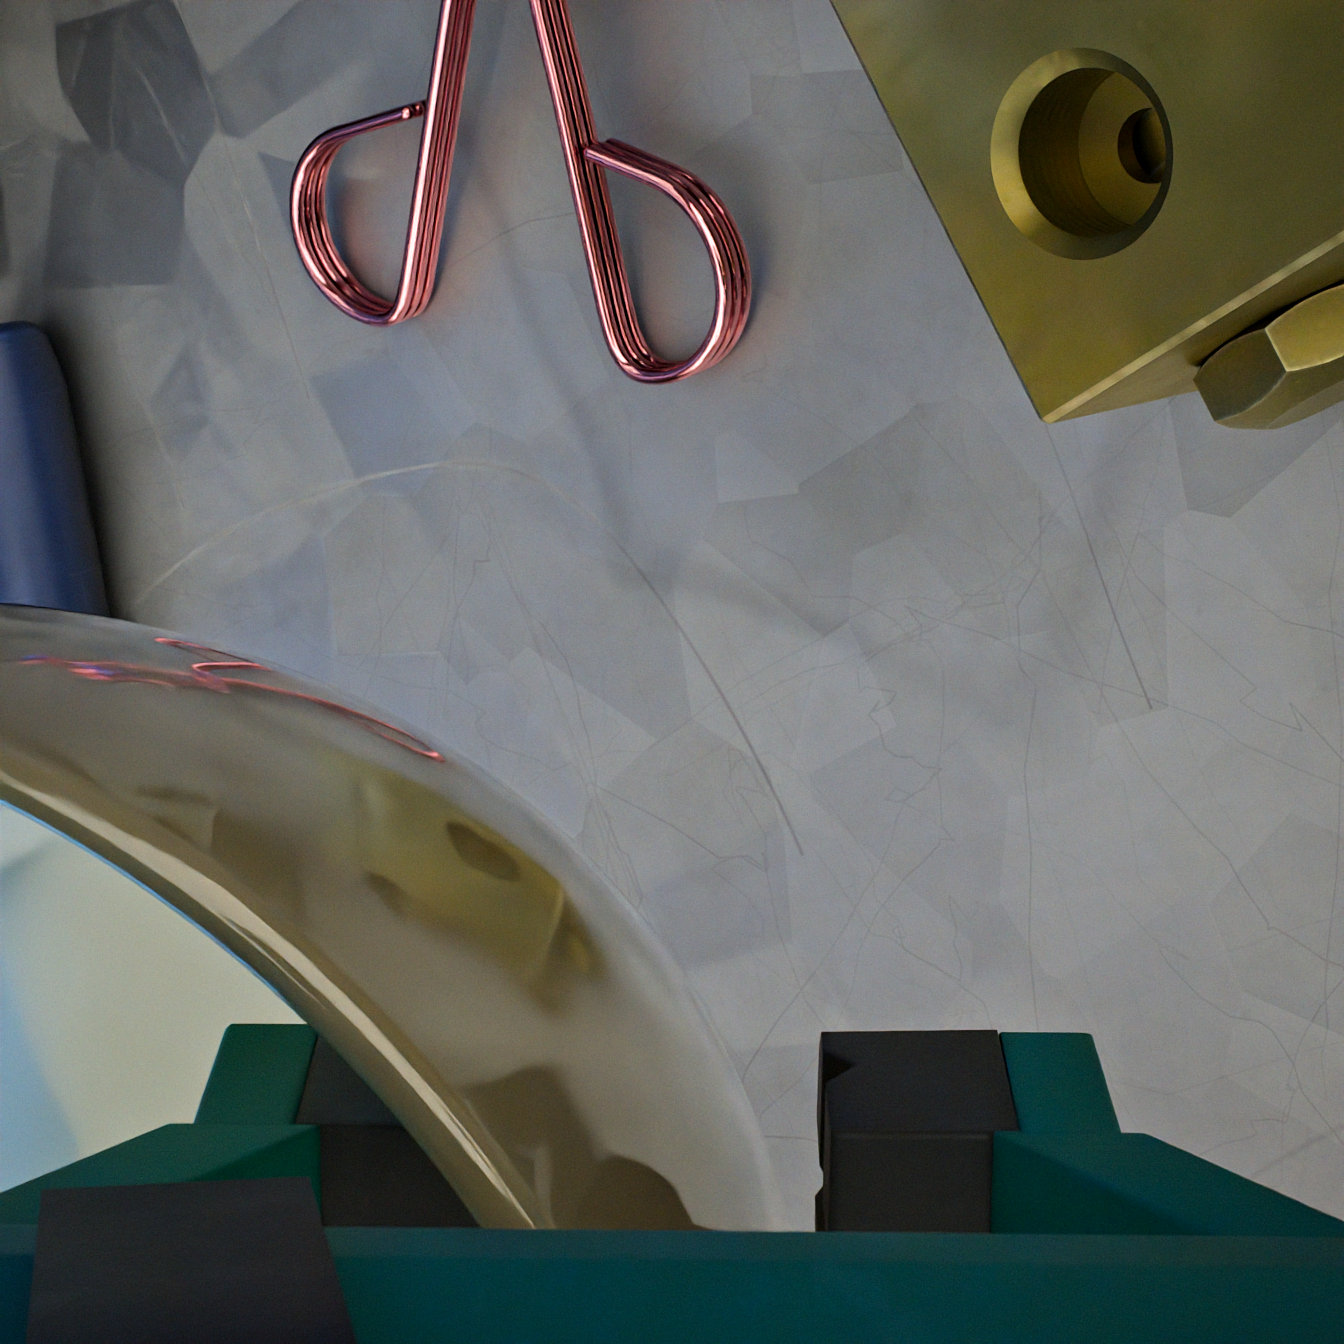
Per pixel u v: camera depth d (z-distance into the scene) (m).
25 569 0.544
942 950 0.480
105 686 0.193
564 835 0.229
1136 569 0.453
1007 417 0.461
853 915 0.487
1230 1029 0.456
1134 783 0.459
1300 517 0.439
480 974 0.188
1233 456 0.443
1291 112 0.375
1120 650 0.457
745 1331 0.143
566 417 0.502
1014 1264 0.149
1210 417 0.444
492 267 0.505
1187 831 0.455
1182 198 0.384
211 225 0.535
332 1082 0.192
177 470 0.547
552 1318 0.144
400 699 0.528
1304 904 0.447
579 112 0.481
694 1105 0.204
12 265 0.560
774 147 0.475
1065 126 0.403
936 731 0.475
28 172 0.555
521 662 0.514
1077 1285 0.148
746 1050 0.502
